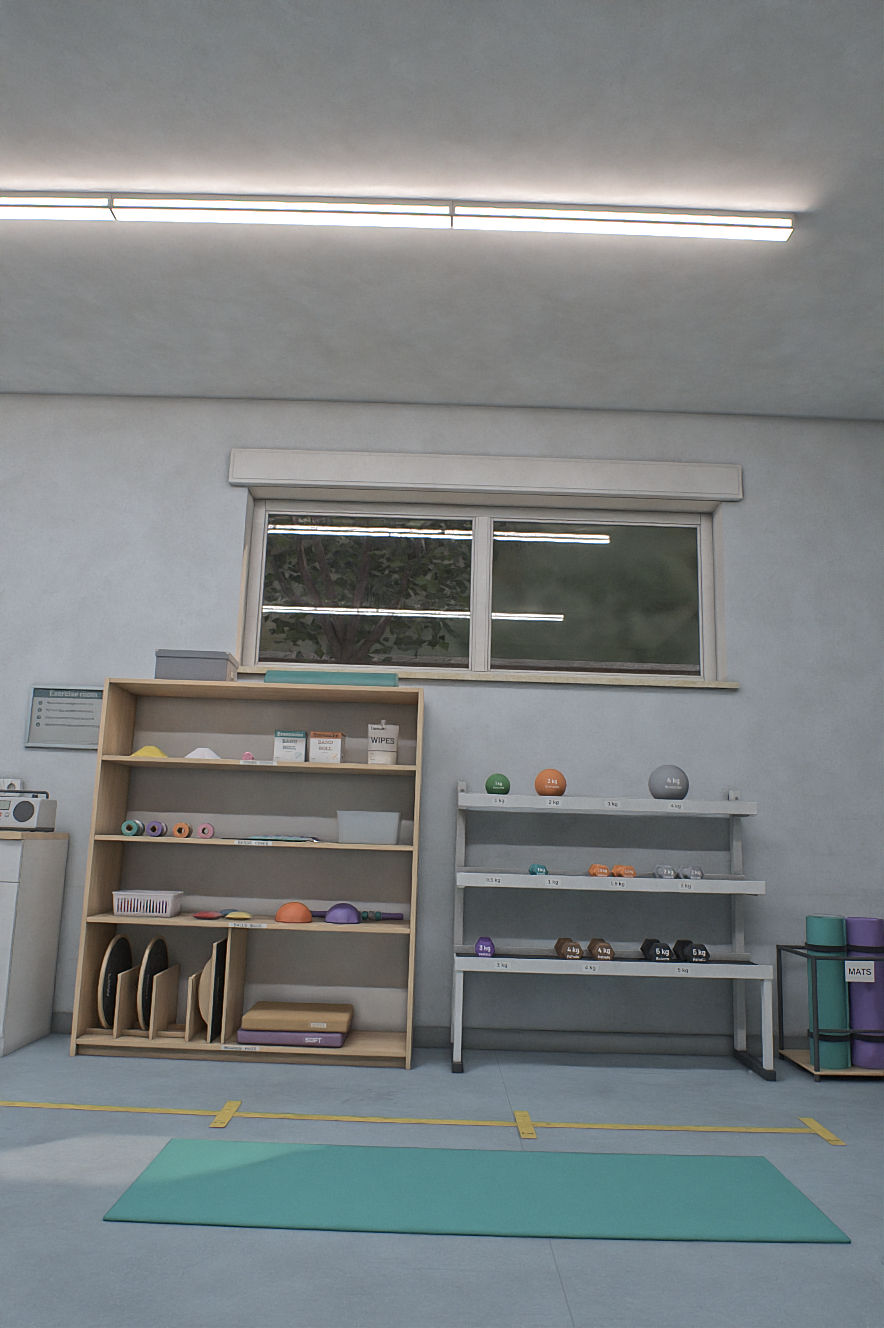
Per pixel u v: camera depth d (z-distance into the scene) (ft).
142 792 14.243
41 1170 8.146
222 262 11.805
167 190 10.472
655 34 8.200
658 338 13.273
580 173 10.007
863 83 8.629
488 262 11.645
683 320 12.787
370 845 12.827
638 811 14.310
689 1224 7.378
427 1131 9.699
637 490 15.131
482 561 15.624
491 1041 13.631
